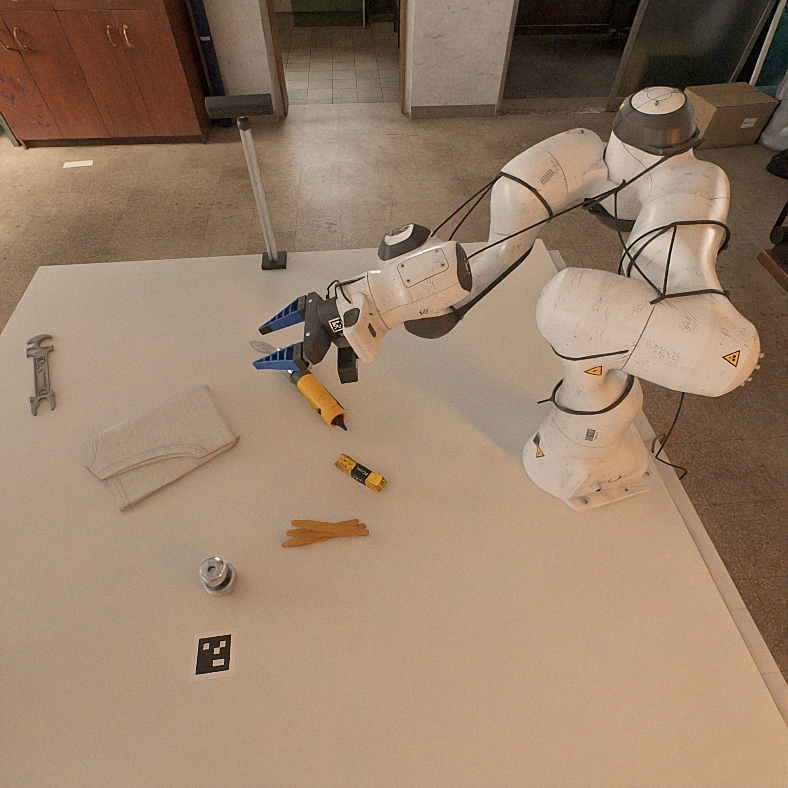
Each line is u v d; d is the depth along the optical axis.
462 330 1.072
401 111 3.612
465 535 0.778
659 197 0.654
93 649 0.672
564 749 0.606
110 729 0.615
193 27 3.164
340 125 3.491
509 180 0.737
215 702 0.634
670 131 0.653
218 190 2.921
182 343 1.041
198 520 0.791
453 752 0.603
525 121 3.552
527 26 4.717
